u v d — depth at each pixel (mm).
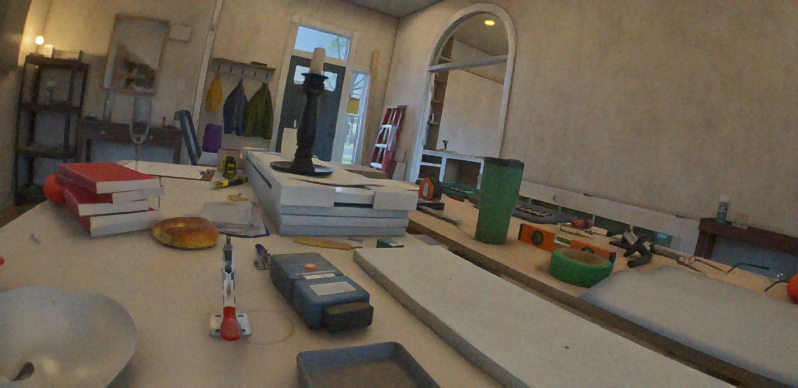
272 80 4693
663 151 2219
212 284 339
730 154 1814
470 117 6954
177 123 2616
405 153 5091
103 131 2078
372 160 5421
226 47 4202
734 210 1771
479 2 3996
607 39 2616
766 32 1562
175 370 192
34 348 128
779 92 1527
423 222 800
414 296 388
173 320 251
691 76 2042
